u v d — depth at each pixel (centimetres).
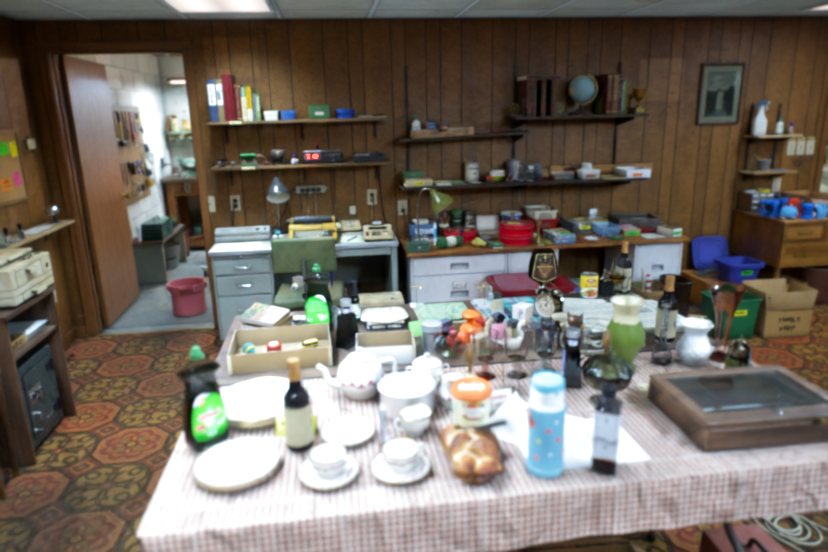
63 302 424.2
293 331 220.7
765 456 143.7
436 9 385.8
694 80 456.5
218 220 434.0
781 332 406.8
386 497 132.0
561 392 132.4
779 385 163.2
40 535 231.9
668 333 210.9
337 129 429.1
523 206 463.5
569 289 376.1
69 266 427.8
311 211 441.7
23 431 274.2
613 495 134.9
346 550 128.7
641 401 171.8
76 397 345.9
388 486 135.9
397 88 427.6
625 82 429.7
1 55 361.9
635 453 146.2
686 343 192.6
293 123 423.9
